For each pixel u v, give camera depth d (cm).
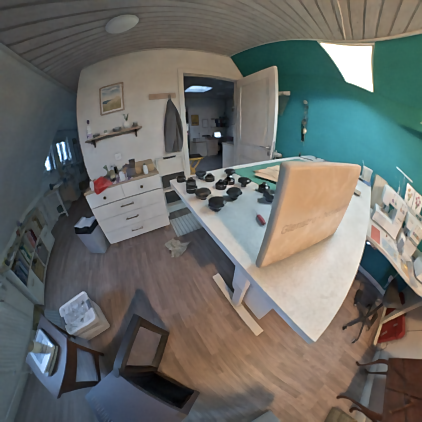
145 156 163.4
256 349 65.8
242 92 163.4
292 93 121.4
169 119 145.9
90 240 131.0
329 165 16.9
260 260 25.3
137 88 115.2
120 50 63.0
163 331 69.0
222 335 79.5
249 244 32.7
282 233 21.4
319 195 19.3
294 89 115.9
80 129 102.2
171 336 77.8
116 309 90.2
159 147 167.2
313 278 22.6
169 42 82.6
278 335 72.4
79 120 95.6
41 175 130.9
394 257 22.9
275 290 22.1
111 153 138.6
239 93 170.5
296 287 21.8
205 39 85.4
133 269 131.5
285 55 82.3
